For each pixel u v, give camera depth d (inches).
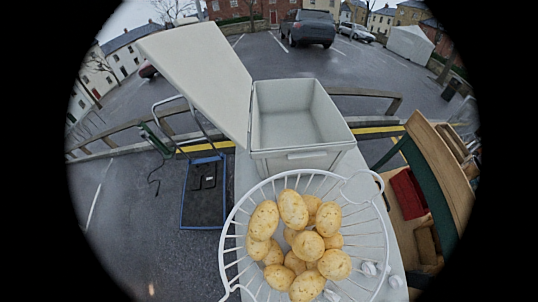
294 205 10.31
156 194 45.73
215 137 62.32
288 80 22.50
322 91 20.14
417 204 22.87
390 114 66.92
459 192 8.36
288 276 8.74
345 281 10.22
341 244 9.25
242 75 17.70
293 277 8.86
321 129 23.02
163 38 5.37
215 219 36.72
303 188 18.58
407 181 27.50
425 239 18.48
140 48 3.99
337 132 17.08
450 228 8.85
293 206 10.26
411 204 25.03
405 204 27.34
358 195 17.06
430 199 14.83
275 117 27.78
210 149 58.51
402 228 25.39
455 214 8.27
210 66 10.30
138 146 60.57
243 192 18.64
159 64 5.17
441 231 10.56
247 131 13.97
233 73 14.84
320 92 21.05
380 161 31.24
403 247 21.91
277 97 25.44
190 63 7.77
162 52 5.35
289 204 10.40
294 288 7.08
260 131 25.41
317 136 24.08
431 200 14.55
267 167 16.09
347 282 10.08
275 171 17.18
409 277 14.56
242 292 10.33
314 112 25.68
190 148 59.35
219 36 13.67
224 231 7.32
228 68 13.85
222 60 12.89
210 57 10.60
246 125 14.13
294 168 16.93
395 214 28.52
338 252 8.16
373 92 54.52
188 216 36.86
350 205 16.34
